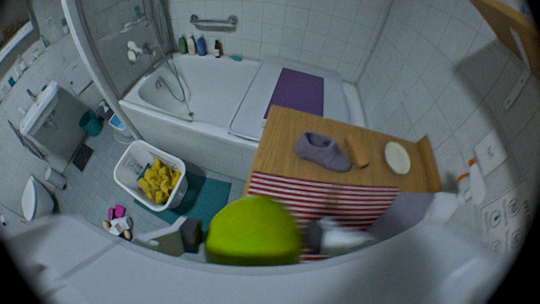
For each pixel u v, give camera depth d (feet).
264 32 3.464
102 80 2.298
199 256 2.611
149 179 3.223
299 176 1.128
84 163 3.291
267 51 3.827
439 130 1.073
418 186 1.039
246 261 0.196
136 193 2.680
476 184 0.337
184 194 3.488
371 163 1.215
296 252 0.225
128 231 2.476
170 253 0.195
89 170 3.265
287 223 0.265
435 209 0.604
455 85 0.865
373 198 1.003
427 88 1.334
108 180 3.278
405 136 1.676
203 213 3.283
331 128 1.443
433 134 1.159
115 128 4.070
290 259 0.211
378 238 0.689
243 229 0.238
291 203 0.991
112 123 4.194
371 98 2.893
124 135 4.294
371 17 2.484
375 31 2.666
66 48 2.397
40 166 1.715
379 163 1.215
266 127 1.398
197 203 3.420
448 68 0.957
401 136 1.765
